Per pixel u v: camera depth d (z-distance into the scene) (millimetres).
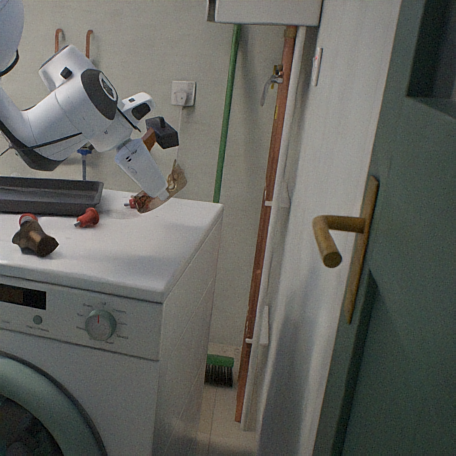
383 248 595
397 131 601
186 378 1330
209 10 1711
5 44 830
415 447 466
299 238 1436
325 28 1451
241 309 2580
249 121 2323
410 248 502
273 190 1843
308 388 981
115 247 1145
